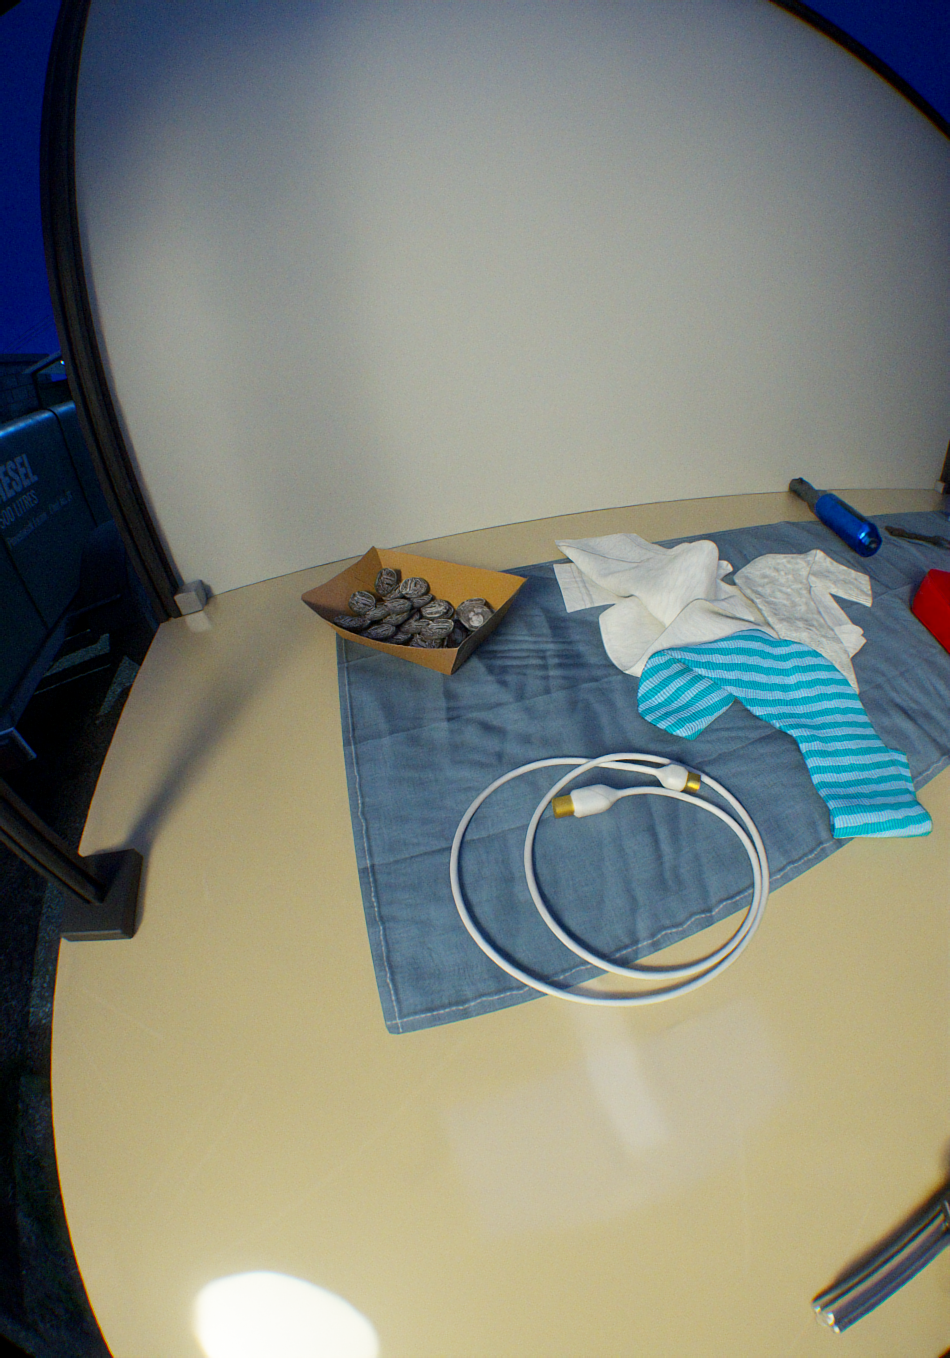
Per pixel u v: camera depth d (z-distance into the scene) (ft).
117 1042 0.479
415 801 0.878
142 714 1.134
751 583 1.312
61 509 3.737
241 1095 0.455
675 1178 0.342
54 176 0.386
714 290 1.337
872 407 1.835
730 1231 0.250
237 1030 0.540
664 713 0.957
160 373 1.074
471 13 0.414
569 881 0.729
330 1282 0.223
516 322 1.320
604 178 0.989
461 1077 0.501
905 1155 0.232
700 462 1.851
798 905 0.627
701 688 0.970
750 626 1.115
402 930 0.683
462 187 0.958
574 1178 0.368
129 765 0.987
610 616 1.196
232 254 0.913
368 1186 0.364
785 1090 0.403
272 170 0.757
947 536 1.716
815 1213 0.224
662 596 1.150
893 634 1.129
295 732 1.044
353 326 1.199
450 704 1.073
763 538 1.631
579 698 1.053
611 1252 0.265
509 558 1.594
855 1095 0.354
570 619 1.287
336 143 0.751
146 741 1.050
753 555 1.524
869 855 0.660
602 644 1.193
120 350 0.966
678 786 0.812
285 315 1.108
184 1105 0.422
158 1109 0.404
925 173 0.730
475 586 1.310
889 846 0.660
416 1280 0.242
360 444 1.463
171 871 0.764
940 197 0.826
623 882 0.716
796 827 0.737
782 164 0.910
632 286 1.295
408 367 1.338
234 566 1.586
